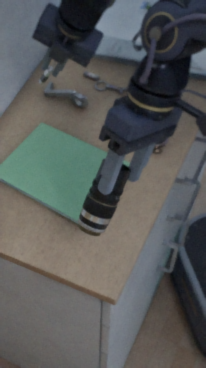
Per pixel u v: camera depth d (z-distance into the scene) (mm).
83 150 984
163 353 1589
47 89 1096
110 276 833
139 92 604
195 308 1463
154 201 901
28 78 1154
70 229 899
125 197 917
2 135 1060
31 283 966
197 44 554
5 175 983
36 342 1265
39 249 887
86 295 877
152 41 548
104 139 652
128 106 630
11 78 1082
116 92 1073
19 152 1010
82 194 925
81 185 937
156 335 1625
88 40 821
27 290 1007
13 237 910
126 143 622
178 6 530
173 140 972
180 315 1648
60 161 978
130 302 1096
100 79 1104
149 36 551
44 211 931
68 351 1187
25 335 1266
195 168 1341
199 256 1480
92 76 1102
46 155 993
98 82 1095
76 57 850
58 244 886
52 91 1086
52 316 1052
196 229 1532
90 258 859
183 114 1005
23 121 1072
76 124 1040
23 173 978
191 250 1495
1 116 1093
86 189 930
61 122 1051
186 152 953
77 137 1020
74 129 1034
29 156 1000
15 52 1058
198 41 550
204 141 1070
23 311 1124
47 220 918
